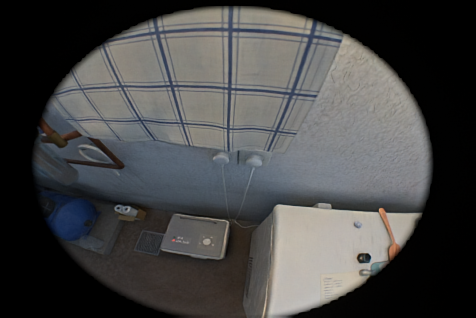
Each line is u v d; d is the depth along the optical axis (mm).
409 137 349
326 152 452
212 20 108
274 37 116
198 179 730
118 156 630
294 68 136
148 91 177
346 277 446
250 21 106
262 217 1213
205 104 189
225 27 112
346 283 432
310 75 140
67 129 502
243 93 167
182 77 160
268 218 719
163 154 573
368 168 492
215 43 126
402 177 509
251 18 104
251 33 115
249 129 216
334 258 490
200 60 142
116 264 1123
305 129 387
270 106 179
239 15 102
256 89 162
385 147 397
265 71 144
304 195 744
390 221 563
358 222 560
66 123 472
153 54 138
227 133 222
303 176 589
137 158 624
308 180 611
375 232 540
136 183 890
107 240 1166
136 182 876
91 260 1119
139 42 126
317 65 131
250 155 448
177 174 710
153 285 1044
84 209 1061
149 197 1117
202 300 993
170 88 174
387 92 265
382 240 518
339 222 571
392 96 269
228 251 1225
